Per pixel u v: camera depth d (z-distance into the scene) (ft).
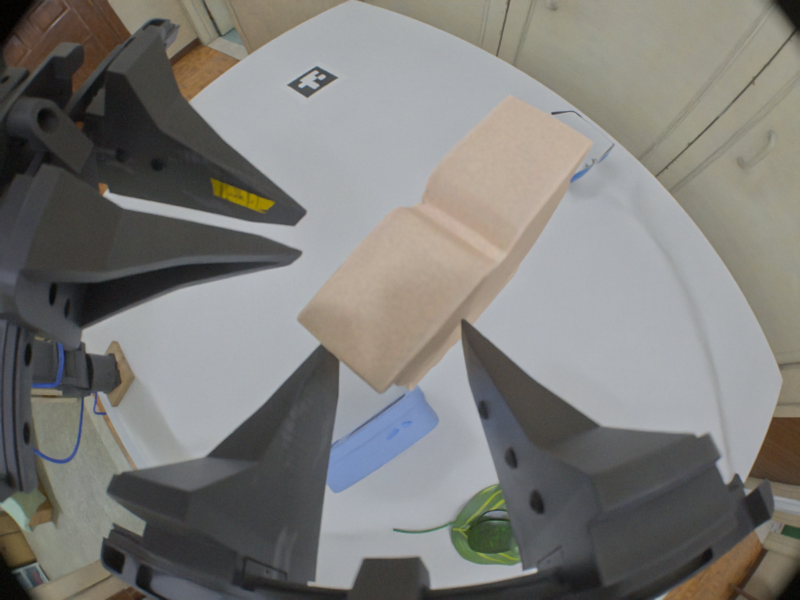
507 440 0.229
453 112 1.478
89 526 2.947
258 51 1.689
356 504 1.112
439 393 1.202
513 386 0.235
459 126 1.456
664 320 1.228
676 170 1.484
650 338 1.214
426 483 1.128
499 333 1.243
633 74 1.222
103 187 4.455
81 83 3.257
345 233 1.344
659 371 1.179
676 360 1.184
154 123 0.188
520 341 1.234
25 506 2.020
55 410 3.469
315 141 1.457
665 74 1.041
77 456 3.292
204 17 4.515
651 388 1.165
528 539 0.198
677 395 1.148
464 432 1.167
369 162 1.418
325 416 0.306
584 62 1.424
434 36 1.646
